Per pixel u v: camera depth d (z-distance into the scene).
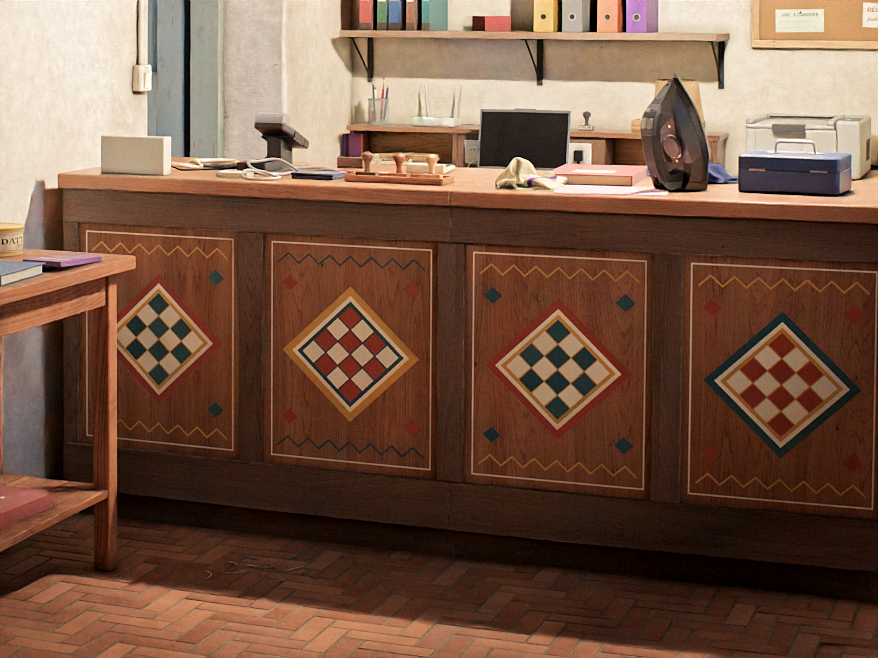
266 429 4.854
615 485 4.517
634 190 4.599
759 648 4.007
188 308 4.933
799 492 4.355
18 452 4.977
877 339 4.289
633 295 4.500
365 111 7.270
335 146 7.129
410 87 7.202
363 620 4.211
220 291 4.900
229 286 4.890
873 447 4.292
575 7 6.693
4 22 4.906
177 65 6.799
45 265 4.332
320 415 4.799
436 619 4.217
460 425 4.646
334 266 4.782
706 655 3.972
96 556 4.576
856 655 3.953
